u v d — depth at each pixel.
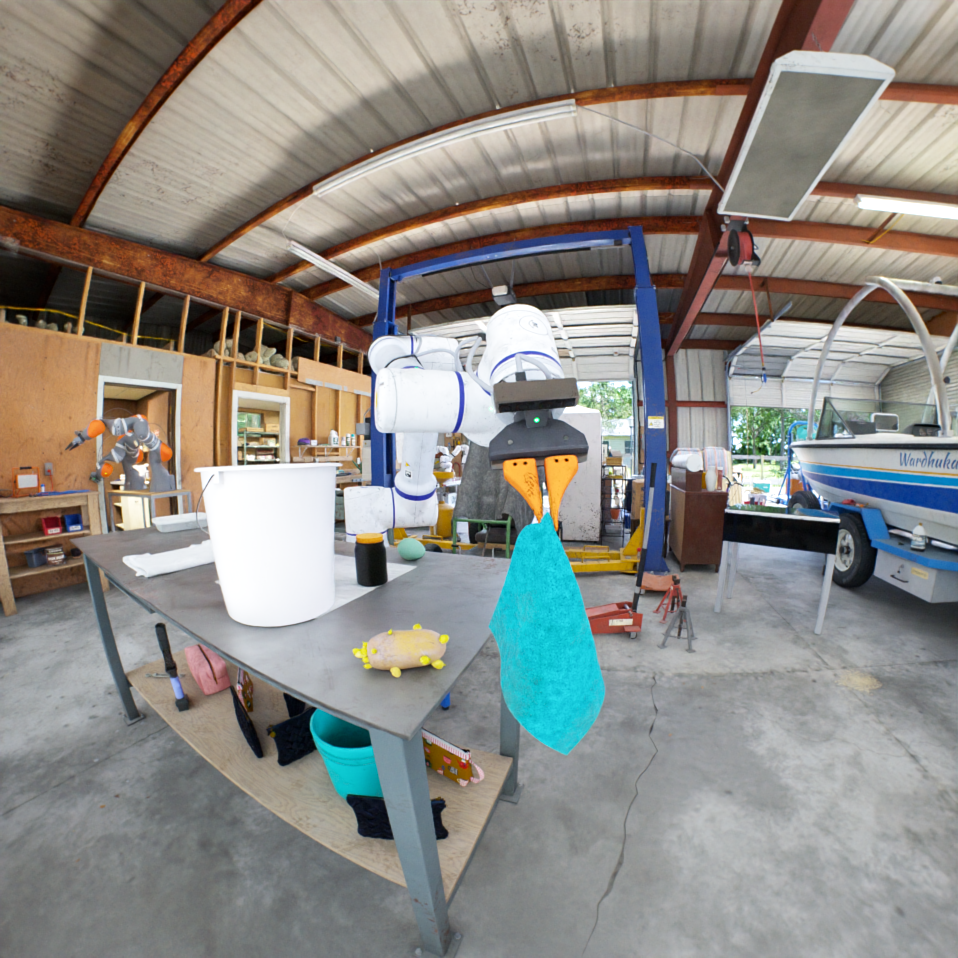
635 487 3.837
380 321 4.096
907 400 4.331
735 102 1.546
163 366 3.037
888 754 0.681
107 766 0.706
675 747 1.070
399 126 2.110
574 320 5.204
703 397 6.910
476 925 0.497
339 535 2.827
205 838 0.602
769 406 6.180
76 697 0.957
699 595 2.581
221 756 0.756
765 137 1.148
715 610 2.229
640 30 1.167
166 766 0.808
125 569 0.674
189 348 5.922
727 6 0.891
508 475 0.398
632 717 1.300
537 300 5.938
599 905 0.525
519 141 2.381
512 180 2.997
